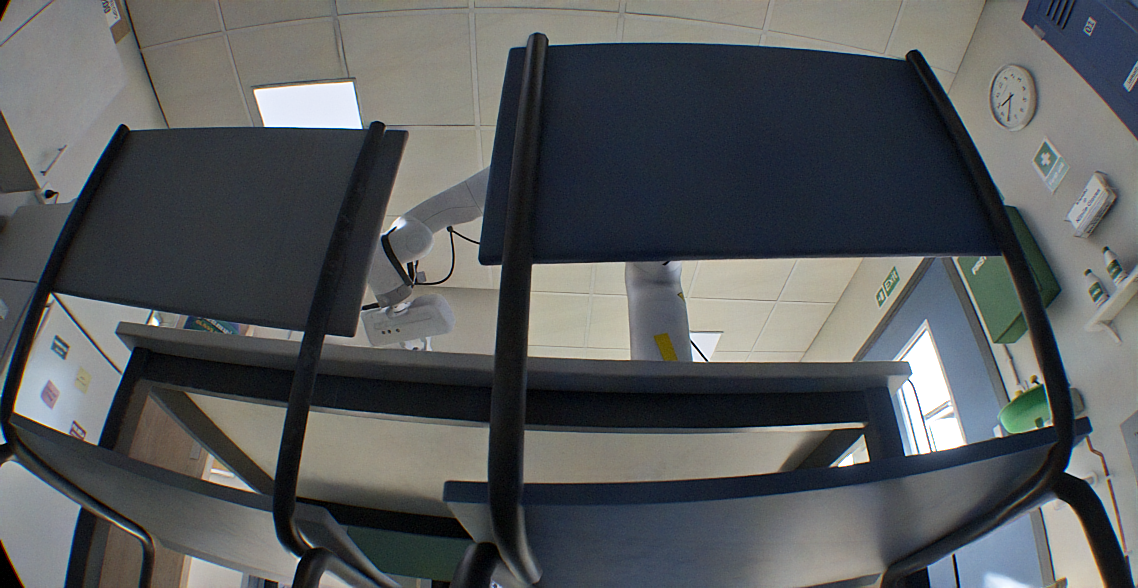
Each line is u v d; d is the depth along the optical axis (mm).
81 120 1473
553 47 461
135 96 2113
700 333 3937
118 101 1979
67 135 1402
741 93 422
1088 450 1365
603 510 266
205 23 2030
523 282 317
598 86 430
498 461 263
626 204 366
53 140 1323
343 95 2429
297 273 432
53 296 1181
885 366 710
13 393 302
